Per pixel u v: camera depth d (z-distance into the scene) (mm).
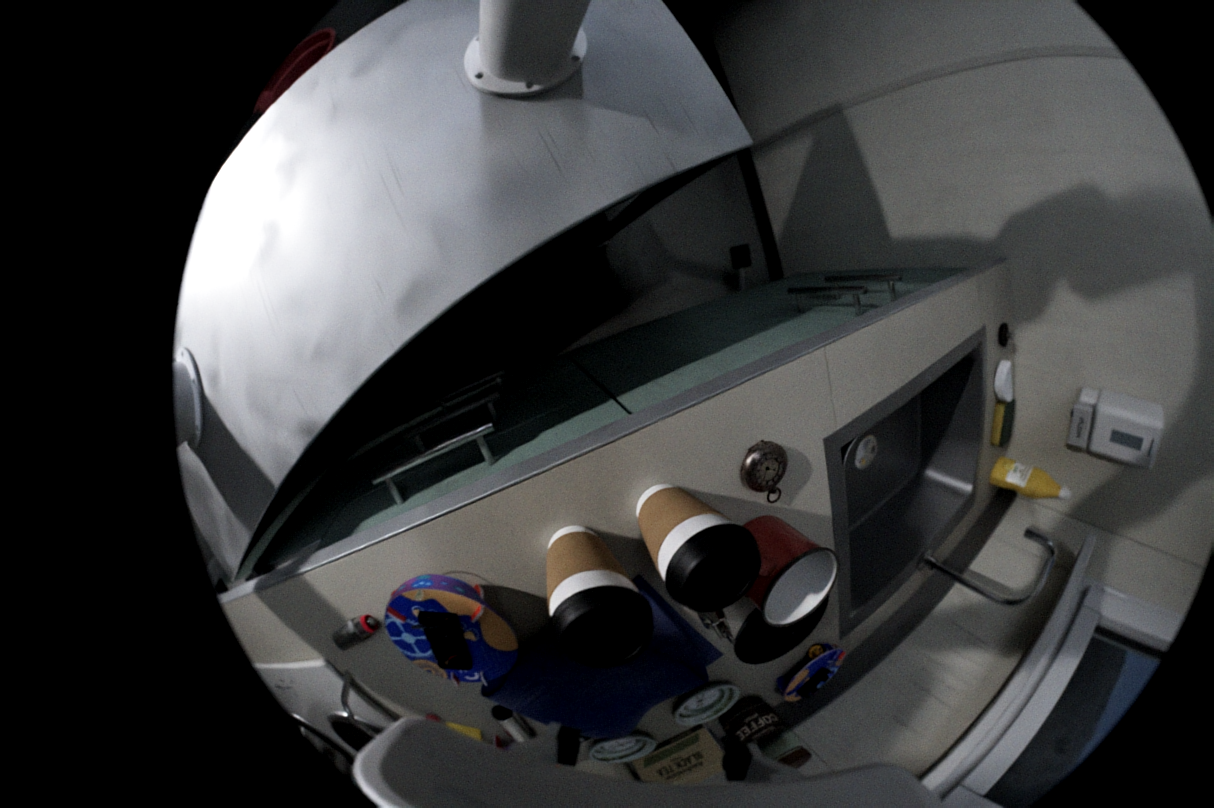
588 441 284
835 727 417
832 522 420
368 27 115
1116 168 256
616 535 294
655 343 699
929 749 300
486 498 240
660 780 313
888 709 413
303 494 434
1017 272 581
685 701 349
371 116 176
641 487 297
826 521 414
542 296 1023
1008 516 690
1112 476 448
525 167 271
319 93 120
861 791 67
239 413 145
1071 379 530
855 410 399
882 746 347
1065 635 331
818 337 380
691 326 764
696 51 311
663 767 336
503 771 60
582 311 1087
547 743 95
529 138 265
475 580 242
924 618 557
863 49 604
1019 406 679
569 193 296
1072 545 501
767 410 341
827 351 363
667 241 1165
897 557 583
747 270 1317
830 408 379
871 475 677
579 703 287
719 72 1051
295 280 177
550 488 263
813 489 391
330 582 170
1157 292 270
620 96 292
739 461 337
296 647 126
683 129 328
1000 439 624
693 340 636
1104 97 184
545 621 276
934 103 553
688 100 323
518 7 134
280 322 174
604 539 290
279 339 176
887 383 419
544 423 435
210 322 98
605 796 64
